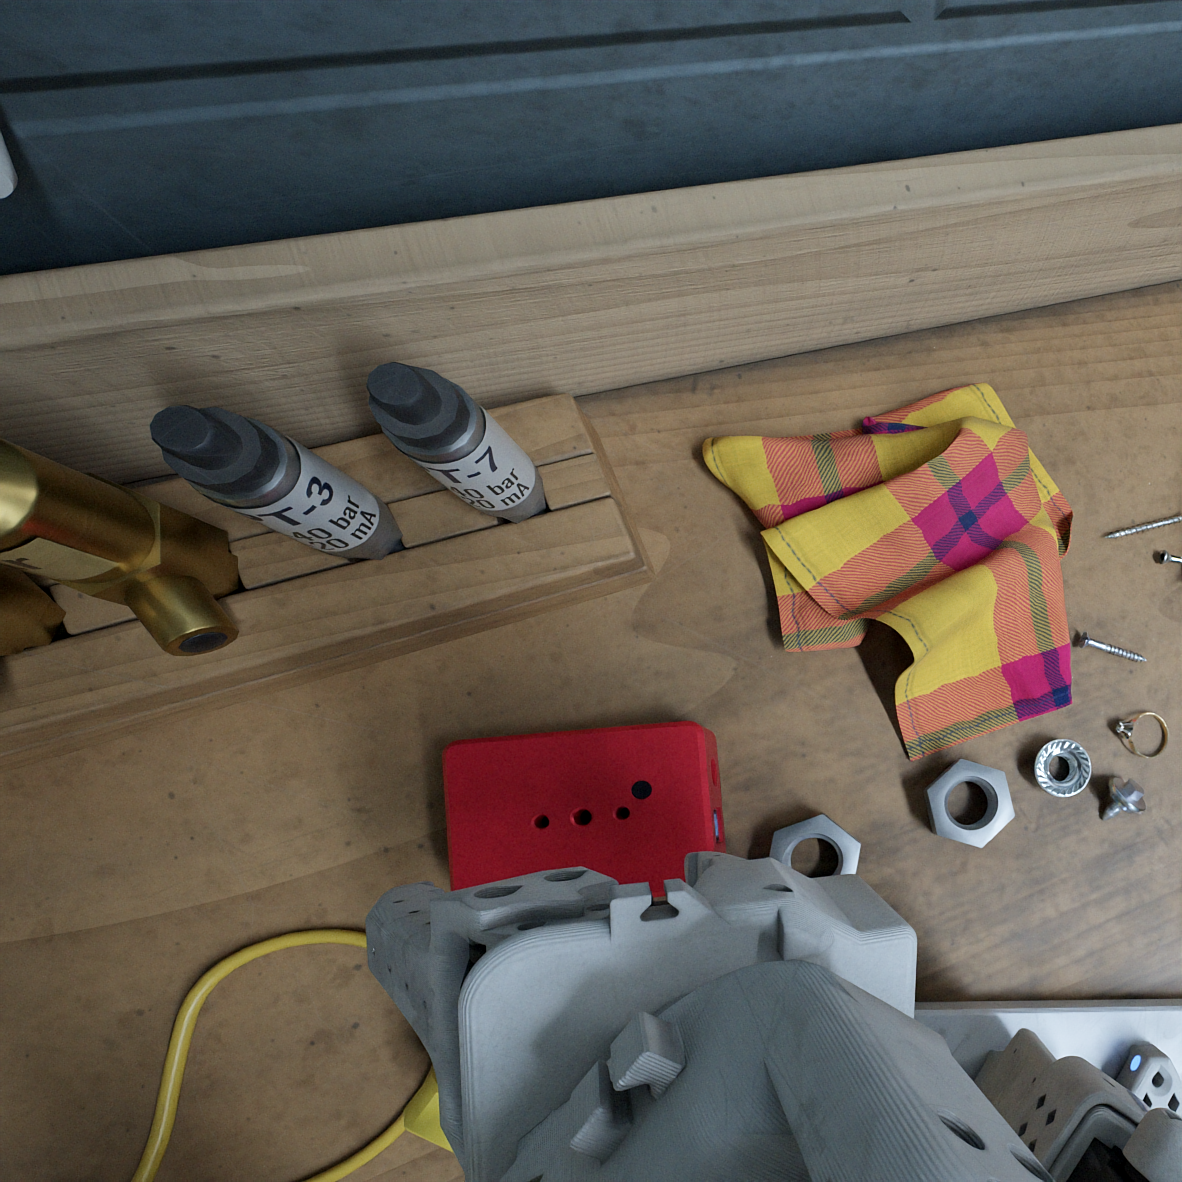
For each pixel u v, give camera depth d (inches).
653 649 10.84
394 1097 9.62
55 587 8.33
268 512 7.38
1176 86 10.48
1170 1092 10.76
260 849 9.52
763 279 9.81
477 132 7.85
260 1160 9.24
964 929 11.54
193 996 9.01
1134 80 10.13
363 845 9.78
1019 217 10.35
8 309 7.19
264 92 6.87
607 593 10.63
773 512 10.79
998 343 12.55
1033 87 9.68
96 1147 8.89
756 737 11.06
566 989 4.11
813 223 9.21
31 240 7.41
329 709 9.83
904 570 11.16
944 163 9.64
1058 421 12.69
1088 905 12.04
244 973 9.37
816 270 9.99
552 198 8.88
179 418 6.57
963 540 11.66
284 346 8.29
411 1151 9.61
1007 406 12.49
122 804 9.23
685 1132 3.11
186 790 9.40
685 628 10.97
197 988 9.03
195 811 9.40
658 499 11.04
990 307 12.21
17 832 8.98
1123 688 12.53
